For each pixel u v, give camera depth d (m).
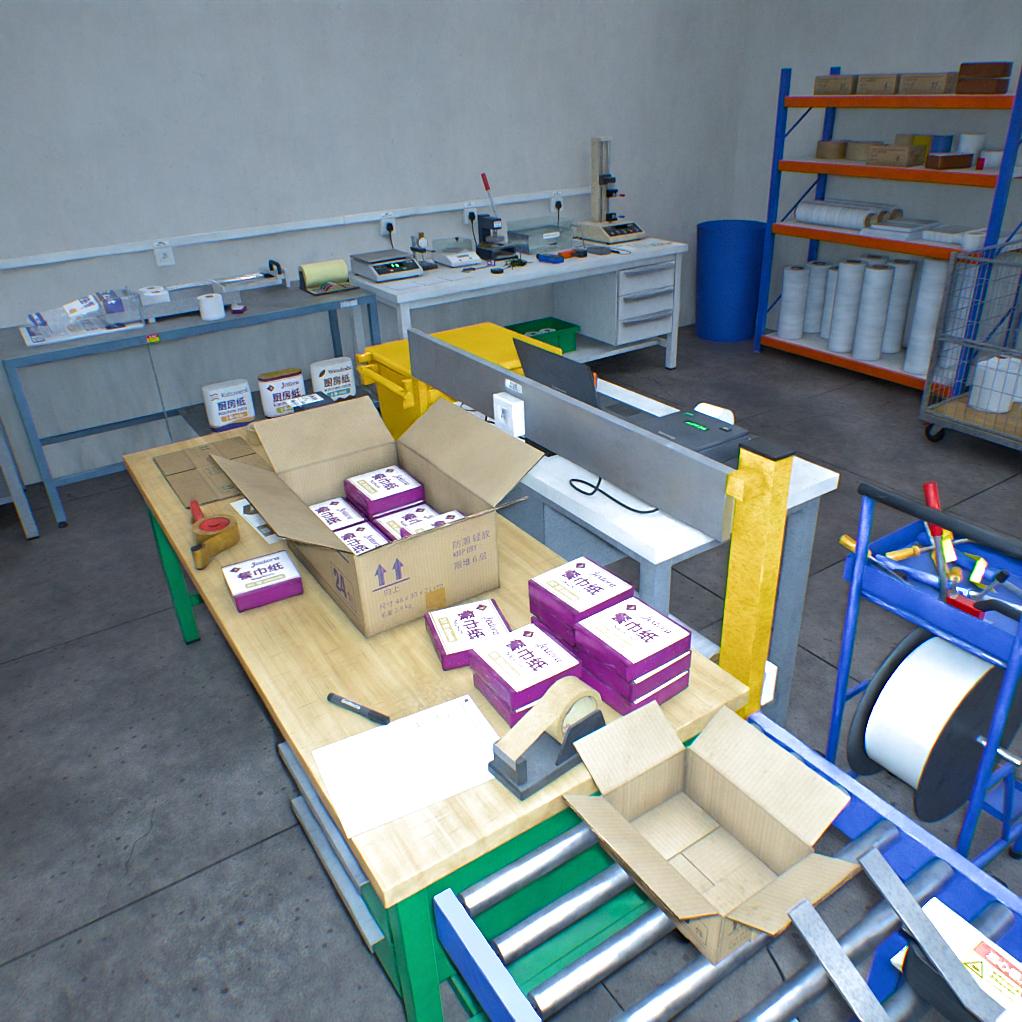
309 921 1.919
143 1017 1.728
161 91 3.859
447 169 4.800
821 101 4.733
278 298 4.155
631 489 1.672
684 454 1.506
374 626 1.684
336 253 4.623
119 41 3.693
